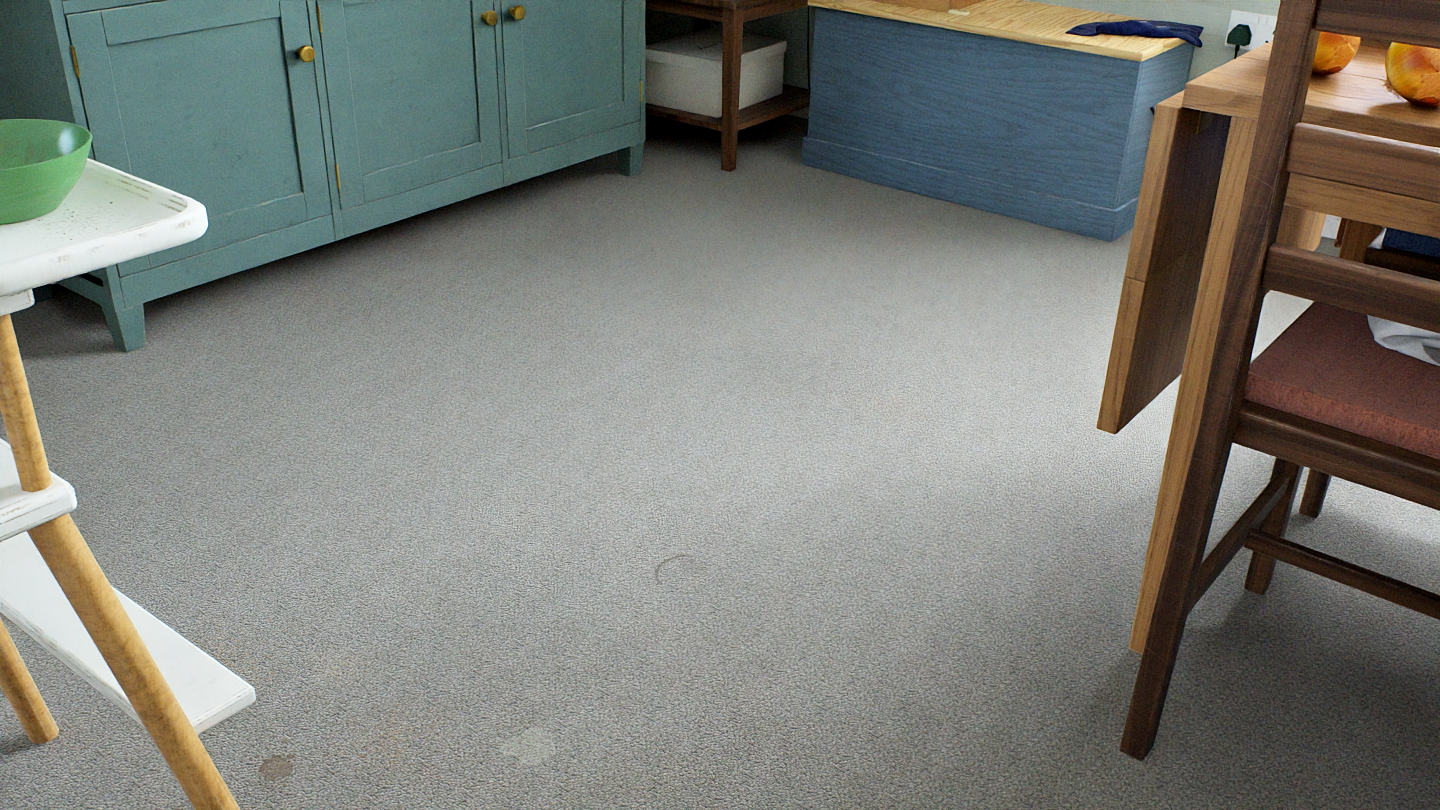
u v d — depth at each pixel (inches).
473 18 110.77
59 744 59.18
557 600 69.78
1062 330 102.92
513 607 69.14
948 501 79.73
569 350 97.37
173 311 101.82
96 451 82.46
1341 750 60.98
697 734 60.83
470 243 116.55
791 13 152.71
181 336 97.82
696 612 69.16
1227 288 49.85
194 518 75.94
